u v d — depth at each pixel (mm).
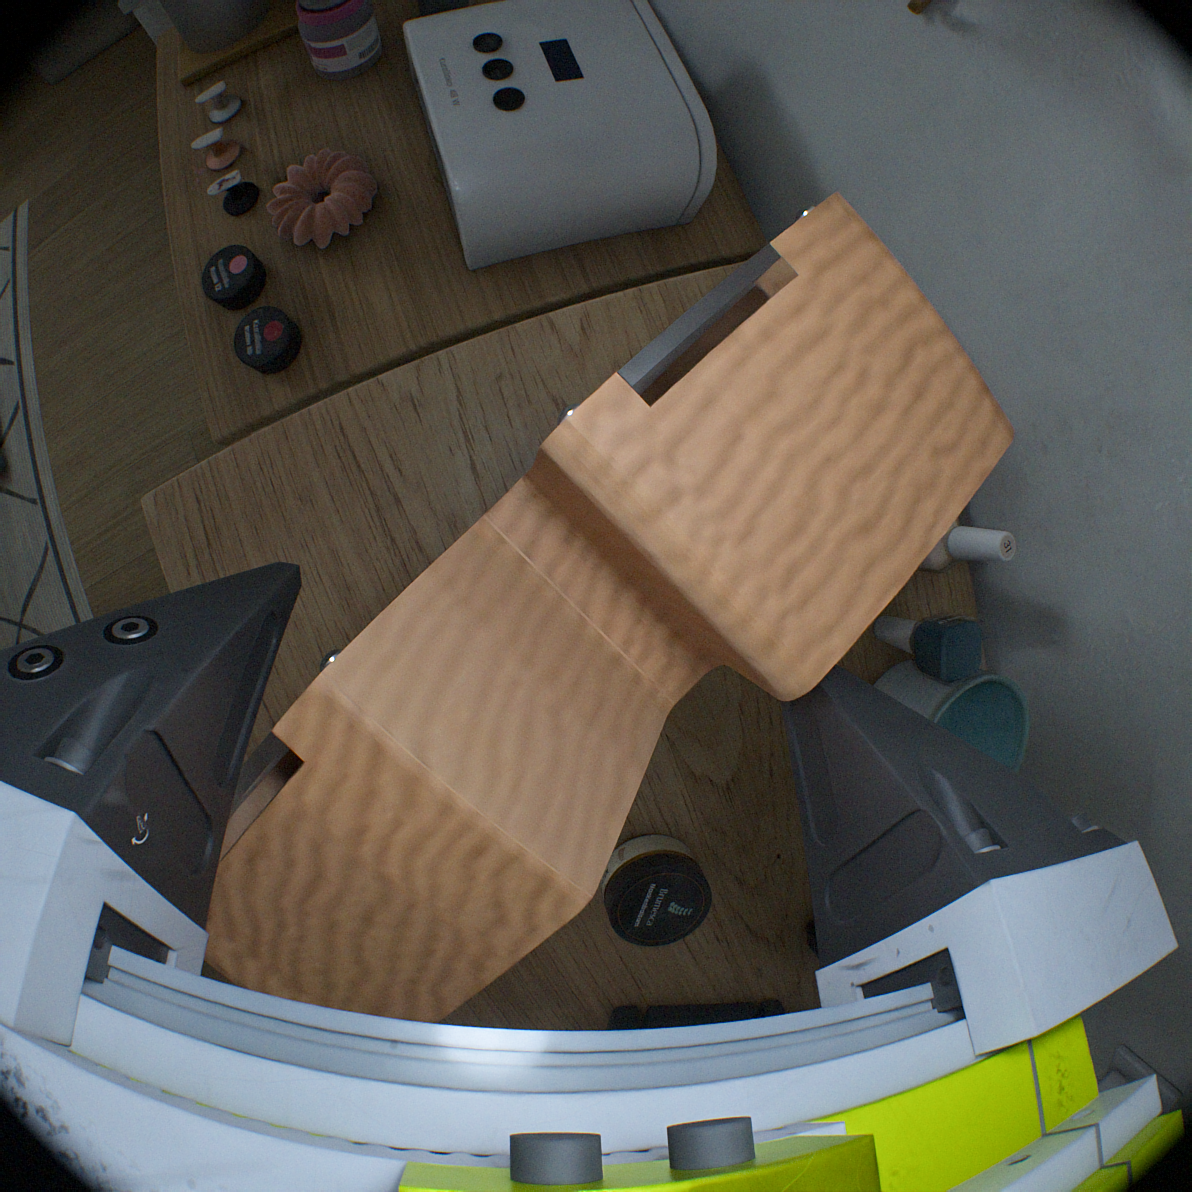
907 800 69
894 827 71
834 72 242
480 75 250
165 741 50
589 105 263
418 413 262
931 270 270
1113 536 221
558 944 307
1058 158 154
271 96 298
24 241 796
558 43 253
